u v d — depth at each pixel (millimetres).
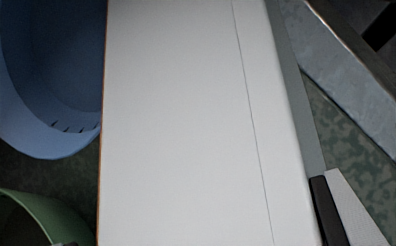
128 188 80
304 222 69
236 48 89
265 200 73
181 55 92
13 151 476
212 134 81
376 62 335
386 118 322
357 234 62
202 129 82
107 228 78
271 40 88
